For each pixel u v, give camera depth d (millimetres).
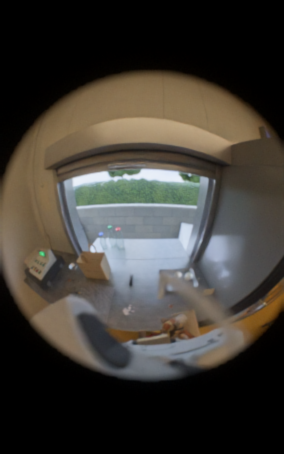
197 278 602
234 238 379
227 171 377
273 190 125
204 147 302
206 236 642
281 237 103
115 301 430
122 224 2160
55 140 258
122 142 286
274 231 140
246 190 276
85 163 376
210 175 436
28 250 378
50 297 266
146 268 716
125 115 299
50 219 565
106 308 372
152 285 570
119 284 555
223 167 400
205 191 580
